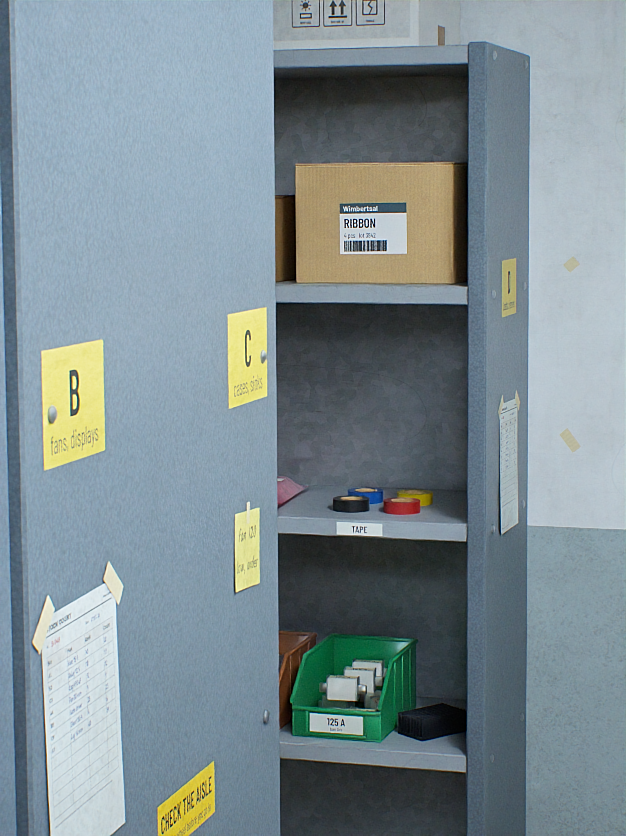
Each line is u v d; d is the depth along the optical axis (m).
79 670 1.592
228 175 1.909
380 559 3.542
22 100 1.465
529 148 3.397
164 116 1.742
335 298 3.156
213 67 1.860
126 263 1.667
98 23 1.597
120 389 1.662
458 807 3.553
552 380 3.438
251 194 1.977
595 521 3.444
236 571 1.959
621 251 3.380
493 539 3.188
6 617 1.462
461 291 3.097
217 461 1.901
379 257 3.191
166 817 1.792
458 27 3.363
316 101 3.482
